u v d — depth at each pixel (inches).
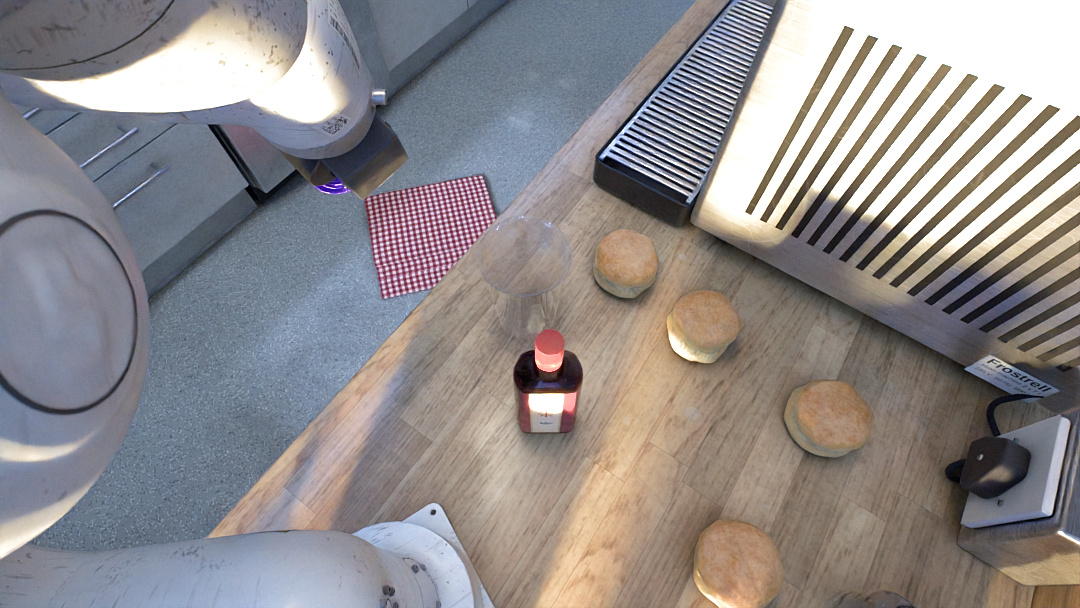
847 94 15.37
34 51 4.57
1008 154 14.05
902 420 20.63
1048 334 17.20
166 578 8.09
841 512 18.97
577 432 20.21
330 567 8.47
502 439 20.04
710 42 28.59
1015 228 15.37
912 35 13.37
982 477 17.15
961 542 18.27
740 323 20.78
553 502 18.99
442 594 14.81
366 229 68.31
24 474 2.94
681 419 20.52
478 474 19.41
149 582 8.04
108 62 5.29
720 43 28.70
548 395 16.21
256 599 7.80
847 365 21.70
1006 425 20.59
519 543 18.33
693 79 27.21
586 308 22.78
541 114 78.81
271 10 6.93
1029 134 13.44
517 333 22.16
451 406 20.62
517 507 18.89
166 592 7.90
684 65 27.65
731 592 16.25
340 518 18.62
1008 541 16.49
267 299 63.20
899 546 18.46
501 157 74.59
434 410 20.53
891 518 18.90
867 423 18.71
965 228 16.25
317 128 11.53
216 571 8.15
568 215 25.15
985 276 17.03
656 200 24.05
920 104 14.41
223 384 58.06
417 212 69.19
